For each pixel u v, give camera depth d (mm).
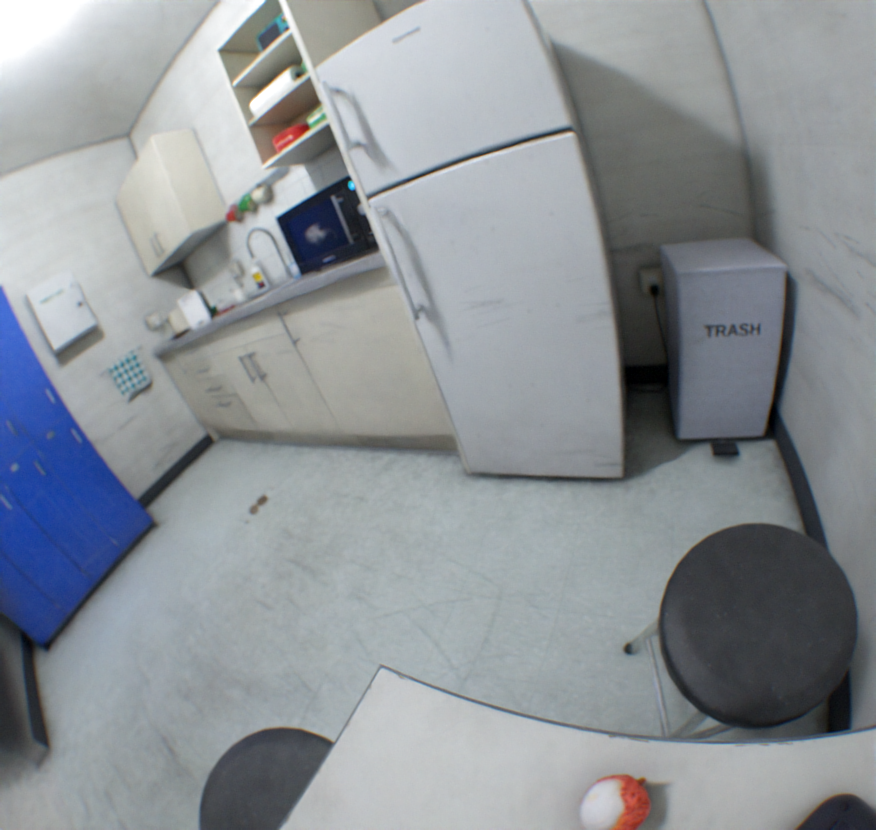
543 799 115
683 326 923
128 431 2142
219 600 1257
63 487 1414
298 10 652
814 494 630
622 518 1017
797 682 206
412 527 1320
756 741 88
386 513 1431
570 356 945
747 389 908
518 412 1136
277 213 1826
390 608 1043
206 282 2476
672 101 816
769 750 78
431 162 787
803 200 535
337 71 704
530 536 1104
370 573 1191
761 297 745
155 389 2343
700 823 67
